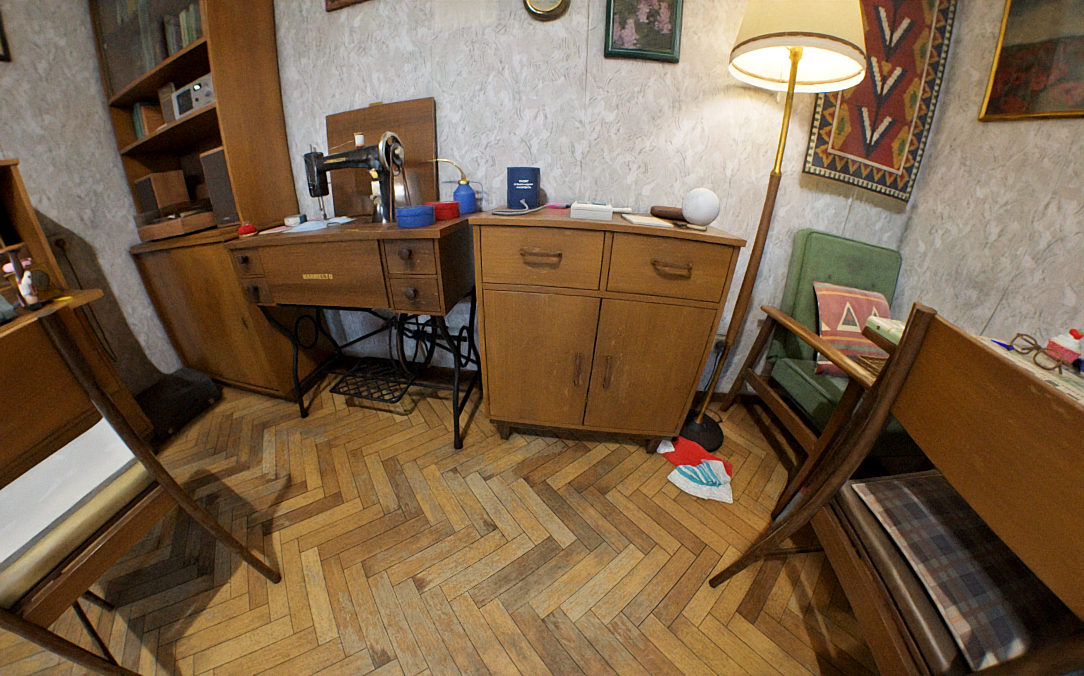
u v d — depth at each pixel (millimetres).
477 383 1465
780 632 529
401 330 999
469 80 862
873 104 644
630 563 744
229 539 522
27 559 191
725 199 934
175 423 1015
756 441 1119
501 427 1120
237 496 822
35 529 222
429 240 722
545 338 879
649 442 1069
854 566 334
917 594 240
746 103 764
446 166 1022
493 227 742
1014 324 441
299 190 1122
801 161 810
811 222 901
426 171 997
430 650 547
